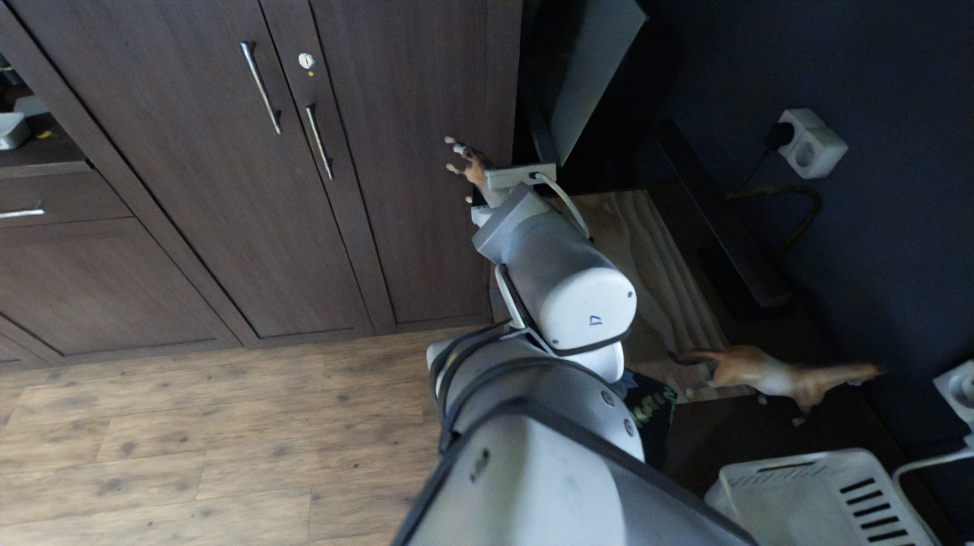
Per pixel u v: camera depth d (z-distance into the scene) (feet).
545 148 3.438
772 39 2.669
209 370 5.111
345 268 4.084
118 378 5.065
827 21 2.299
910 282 2.022
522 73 4.162
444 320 4.959
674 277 2.748
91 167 3.012
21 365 4.750
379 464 4.455
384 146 3.158
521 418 0.459
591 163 5.503
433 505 0.499
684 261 2.825
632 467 0.464
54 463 4.502
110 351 4.750
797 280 2.667
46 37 2.389
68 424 4.746
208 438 4.636
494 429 0.452
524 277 1.535
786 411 2.229
